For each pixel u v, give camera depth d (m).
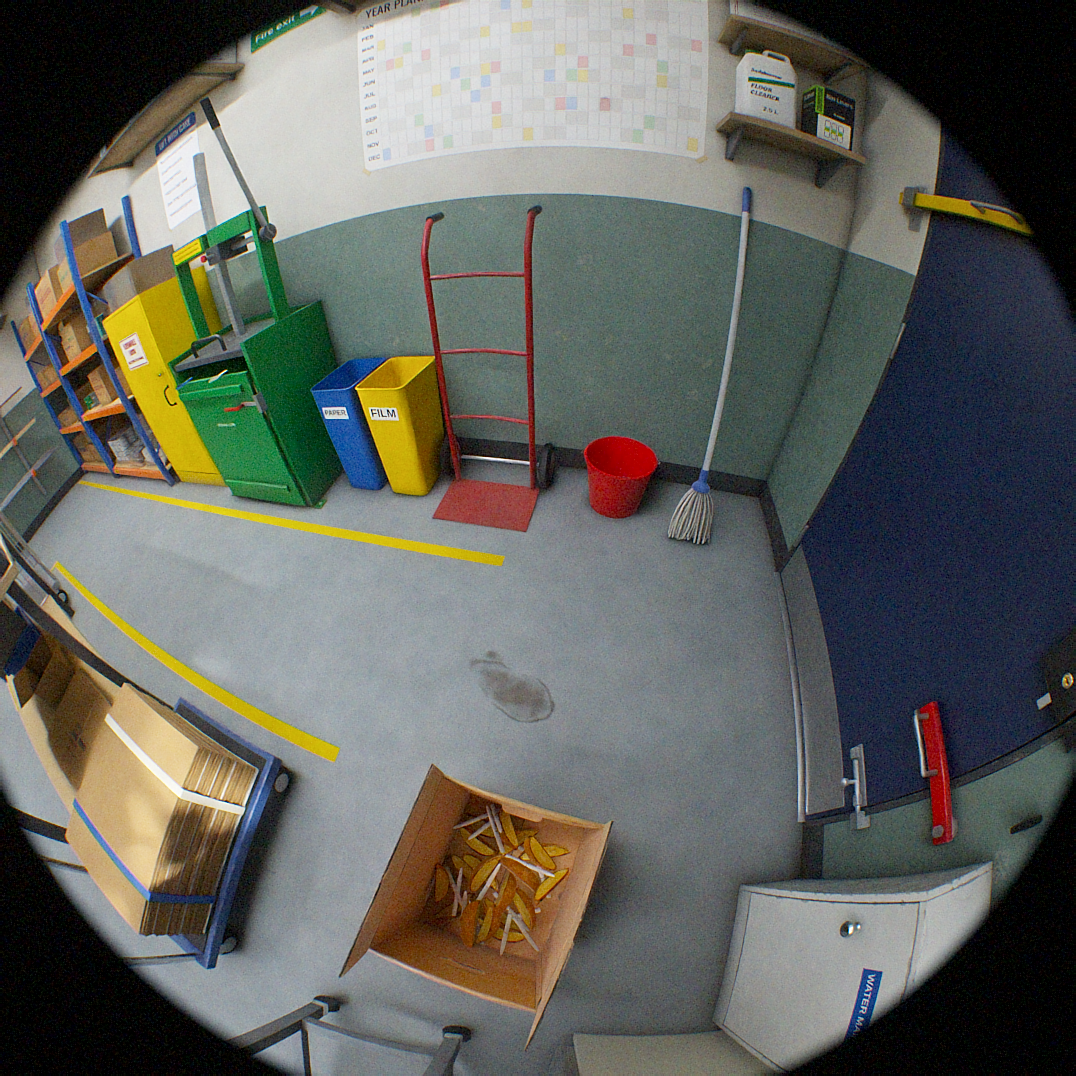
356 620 1.276
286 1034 0.220
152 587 1.341
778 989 0.313
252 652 1.165
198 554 1.488
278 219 1.055
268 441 1.372
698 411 1.463
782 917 0.458
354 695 1.090
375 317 1.415
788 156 0.634
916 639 0.574
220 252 0.901
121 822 0.388
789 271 0.941
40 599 1.026
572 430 1.680
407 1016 0.439
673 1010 0.445
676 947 0.584
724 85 0.510
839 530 0.978
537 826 0.841
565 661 1.181
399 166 0.908
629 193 0.904
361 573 1.417
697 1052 0.285
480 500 1.672
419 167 0.912
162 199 0.839
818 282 0.927
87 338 1.178
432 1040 0.389
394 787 0.906
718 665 1.146
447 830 0.751
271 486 1.569
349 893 0.680
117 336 1.078
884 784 0.528
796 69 0.357
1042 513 0.258
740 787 0.876
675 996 0.477
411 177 0.943
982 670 0.362
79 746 0.574
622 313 1.243
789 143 0.552
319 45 0.425
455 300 1.320
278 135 0.739
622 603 1.321
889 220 0.527
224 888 0.508
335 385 1.507
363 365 1.570
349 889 0.688
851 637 0.833
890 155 0.386
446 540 1.528
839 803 0.653
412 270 1.239
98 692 0.726
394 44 0.488
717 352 1.257
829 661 0.915
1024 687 0.250
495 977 0.435
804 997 0.243
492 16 0.414
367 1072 0.261
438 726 1.037
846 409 0.949
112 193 0.670
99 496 1.939
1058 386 0.184
